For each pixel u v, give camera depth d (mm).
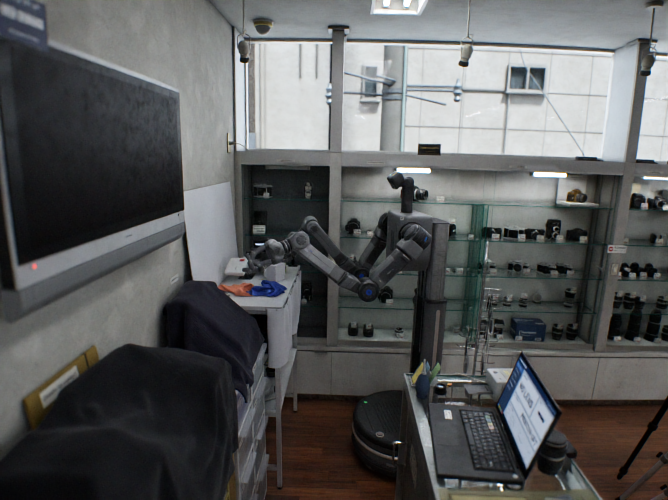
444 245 2251
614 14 2132
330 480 2357
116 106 1144
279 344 2059
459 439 1295
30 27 799
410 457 1644
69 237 963
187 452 1096
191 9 1915
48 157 880
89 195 1036
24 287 827
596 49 2812
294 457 2538
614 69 2812
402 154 3010
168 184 1514
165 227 1510
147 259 1580
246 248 3005
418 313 2438
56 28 1017
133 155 1252
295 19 2452
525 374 1322
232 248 2653
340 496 2242
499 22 2385
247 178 3007
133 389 1161
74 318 1142
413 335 2519
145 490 832
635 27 2312
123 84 1175
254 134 6101
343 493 2263
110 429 894
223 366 1418
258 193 2993
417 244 2029
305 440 2698
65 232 947
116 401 1083
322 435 2752
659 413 2182
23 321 947
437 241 2239
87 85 1006
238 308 1954
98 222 1080
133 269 1474
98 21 1196
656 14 2080
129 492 795
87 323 1204
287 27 2613
